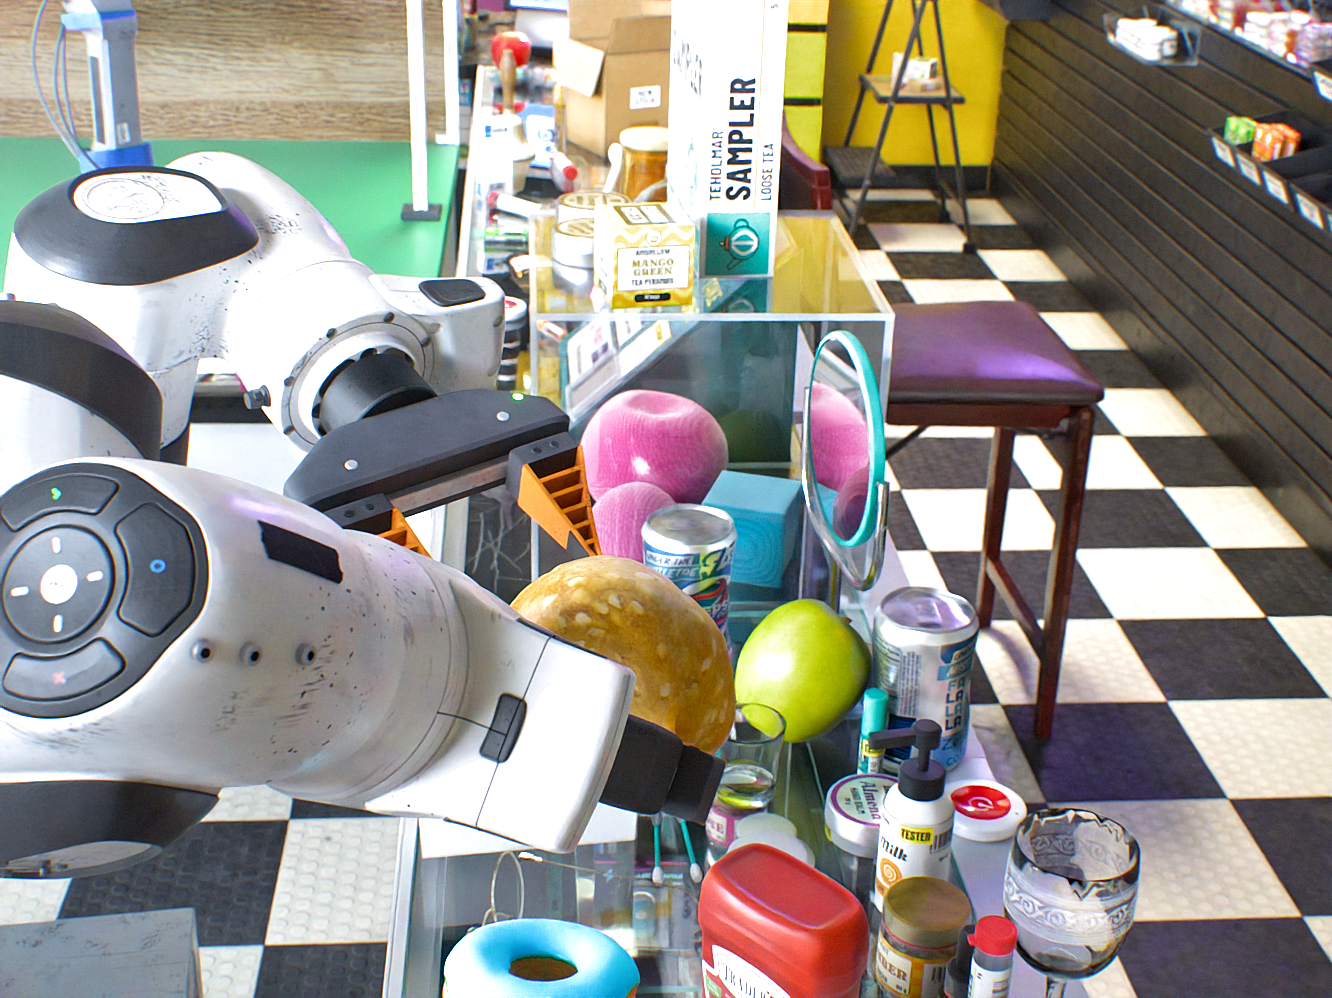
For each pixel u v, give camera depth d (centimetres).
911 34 524.6
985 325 291.3
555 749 56.1
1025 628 305.7
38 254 82.4
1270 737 303.7
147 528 45.9
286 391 85.2
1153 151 462.6
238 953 246.0
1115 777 291.3
